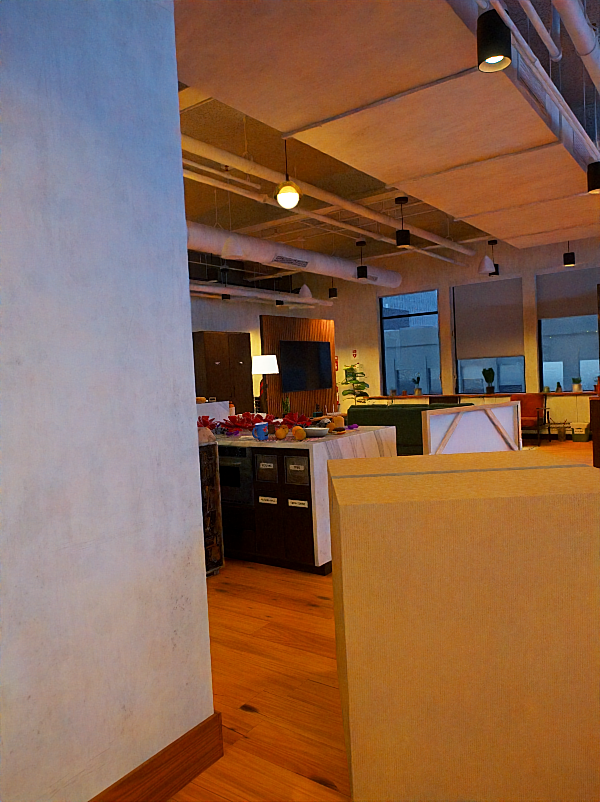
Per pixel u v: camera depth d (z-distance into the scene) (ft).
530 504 5.484
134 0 5.925
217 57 9.623
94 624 5.442
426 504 5.496
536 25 8.982
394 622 5.543
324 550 12.363
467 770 5.595
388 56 9.856
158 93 6.157
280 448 12.672
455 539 5.504
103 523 5.537
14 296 4.883
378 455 14.312
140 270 5.932
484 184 17.100
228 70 10.047
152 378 6.033
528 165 15.646
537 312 33.080
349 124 12.486
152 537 6.000
